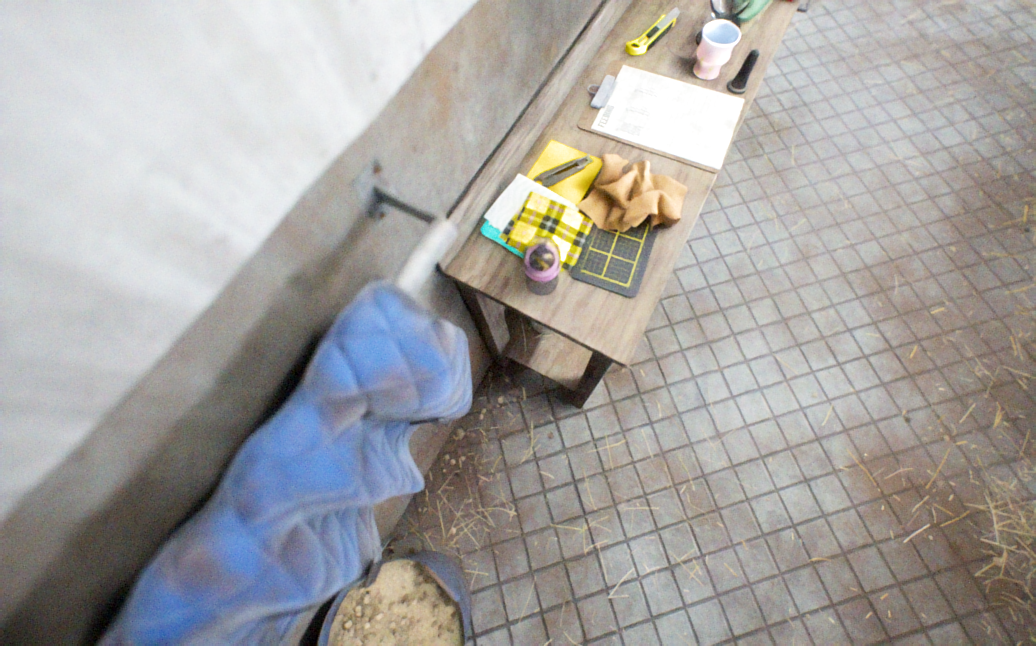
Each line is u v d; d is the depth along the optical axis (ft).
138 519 1.426
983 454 4.710
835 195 6.023
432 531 4.520
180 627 1.175
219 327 1.351
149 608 1.129
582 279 2.509
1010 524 4.462
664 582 4.302
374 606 3.572
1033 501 4.538
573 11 2.689
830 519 4.489
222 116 1.079
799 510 4.525
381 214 1.824
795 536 4.435
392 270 2.143
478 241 2.634
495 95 2.277
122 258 1.027
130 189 0.978
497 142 2.562
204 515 1.242
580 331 2.398
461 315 3.405
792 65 7.003
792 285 5.512
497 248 2.612
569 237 2.596
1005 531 4.437
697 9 3.406
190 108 1.010
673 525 4.493
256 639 1.812
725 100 3.012
